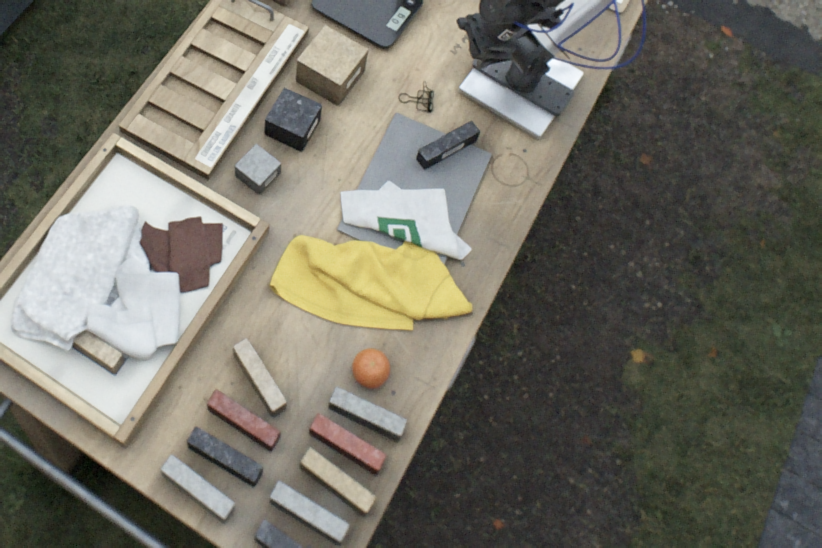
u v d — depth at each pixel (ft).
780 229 9.424
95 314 5.952
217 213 6.473
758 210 9.537
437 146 6.604
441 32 7.277
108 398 5.845
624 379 8.680
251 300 6.200
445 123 6.868
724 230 9.427
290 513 5.482
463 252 6.352
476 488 8.216
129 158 6.695
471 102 6.957
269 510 5.550
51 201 6.572
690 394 8.608
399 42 7.232
